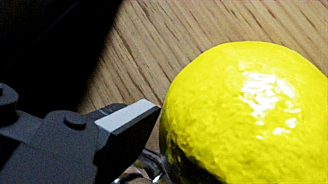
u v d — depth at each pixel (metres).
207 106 0.084
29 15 0.186
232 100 0.080
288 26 0.140
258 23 0.146
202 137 0.081
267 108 0.077
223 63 0.090
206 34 0.159
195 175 0.083
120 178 0.129
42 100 0.214
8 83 0.232
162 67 0.170
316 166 0.072
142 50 0.177
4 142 0.064
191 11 0.164
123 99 0.181
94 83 0.192
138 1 0.180
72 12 0.200
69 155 0.058
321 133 0.075
